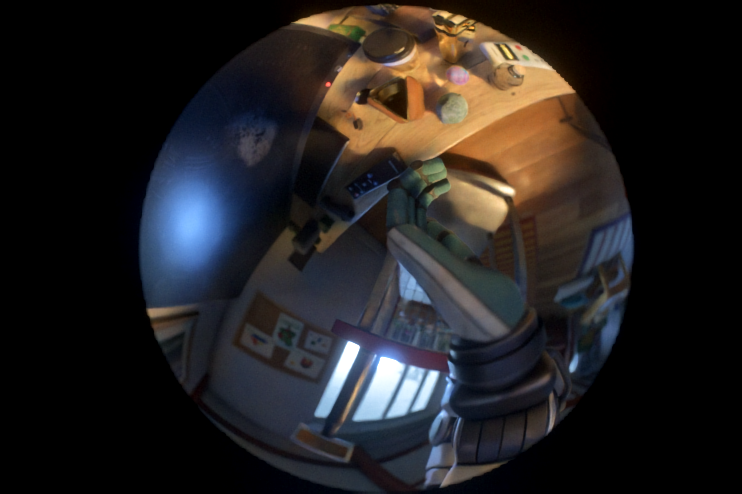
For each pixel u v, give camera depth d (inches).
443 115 5.36
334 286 42.45
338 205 17.15
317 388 26.42
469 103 4.69
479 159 20.99
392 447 20.88
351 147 10.66
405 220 4.25
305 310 34.57
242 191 5.89
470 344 1.99
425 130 7.68
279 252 34.03
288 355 25.96
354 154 11.23
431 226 5.81
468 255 3.84
